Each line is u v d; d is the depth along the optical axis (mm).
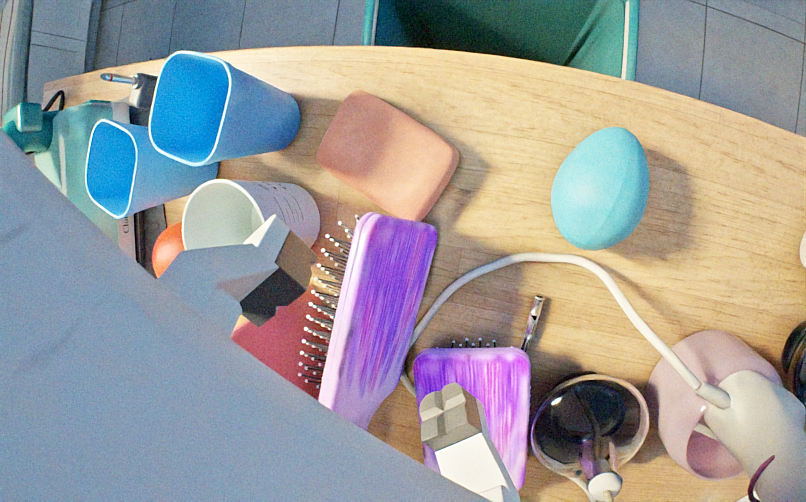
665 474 272
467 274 268
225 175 302
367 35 439
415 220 250
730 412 167
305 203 266
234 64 274
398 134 233
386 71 249
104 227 294
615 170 180
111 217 299
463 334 285
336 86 260
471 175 254
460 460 111
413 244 235
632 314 208
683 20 838
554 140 235
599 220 188
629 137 186
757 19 758
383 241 205
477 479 106
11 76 368
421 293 265
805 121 791
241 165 295
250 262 66
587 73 217
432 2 502
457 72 238
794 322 213
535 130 236
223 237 259
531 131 237
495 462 105
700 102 201
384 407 320
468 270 272
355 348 213
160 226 331
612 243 199
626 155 181
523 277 263
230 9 1169
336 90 261
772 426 144
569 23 497
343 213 284
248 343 213
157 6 1235
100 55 1370
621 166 180
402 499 51
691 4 815
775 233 204
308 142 276
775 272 210
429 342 294
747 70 817
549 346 271
